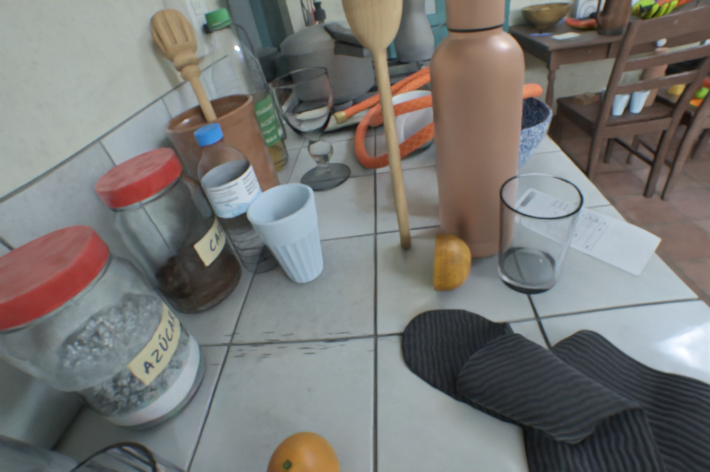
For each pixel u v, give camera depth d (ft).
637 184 5.822
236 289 1.306
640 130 4.834
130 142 1.327
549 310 0.981
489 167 0.966
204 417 0.916
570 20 5.823
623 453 0.655
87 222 1.093
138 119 1.383
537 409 0.696
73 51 1.139
